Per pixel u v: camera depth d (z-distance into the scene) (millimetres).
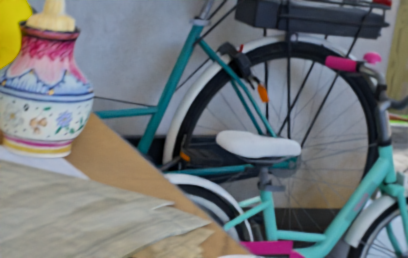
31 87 477
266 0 2663
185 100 2709
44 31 480
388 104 2425
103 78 2996
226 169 2761
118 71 3008
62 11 492
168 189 477
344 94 3341
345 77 2885
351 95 3353
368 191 2461
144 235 374
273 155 2327
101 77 2993
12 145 495
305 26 2716
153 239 373
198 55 3096
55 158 498
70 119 488
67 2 2890
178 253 379
